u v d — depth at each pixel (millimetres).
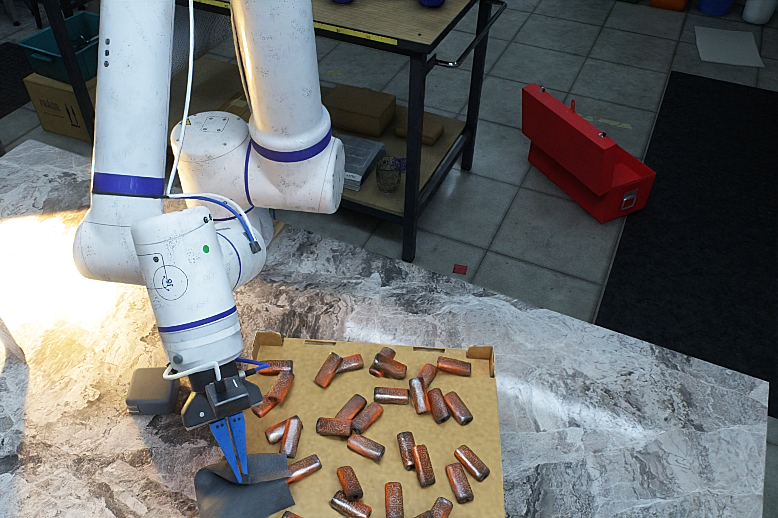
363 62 3685
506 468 1119
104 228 916
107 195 911
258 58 1089
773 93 3478
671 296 2399
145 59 901
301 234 1547
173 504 1066
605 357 1293
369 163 2523
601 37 3948
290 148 1218
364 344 1096
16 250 1497
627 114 3316
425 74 1991
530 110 2737
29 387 1227
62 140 3092
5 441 1145
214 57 3709
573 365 1278
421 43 1874
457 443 964
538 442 1155
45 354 1283
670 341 2245
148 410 1175
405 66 3657
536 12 4199
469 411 989
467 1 2090
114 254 916
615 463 1128
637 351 1305
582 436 1165
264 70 1105
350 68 3633
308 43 1101
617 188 2585
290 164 1249
